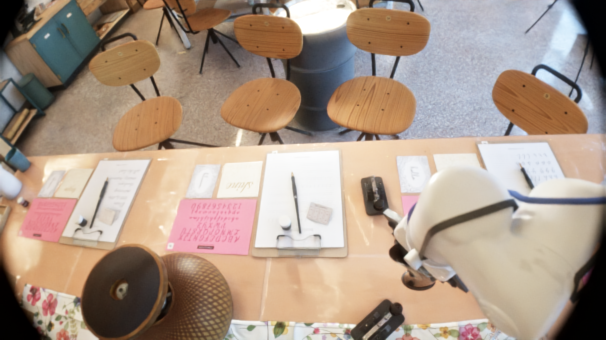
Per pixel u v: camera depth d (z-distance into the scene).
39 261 0.763
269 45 1.385
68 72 2.864
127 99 2.536
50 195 0.924
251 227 0.745
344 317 0.585
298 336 0.572
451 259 0.215
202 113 2.234
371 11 1.201
